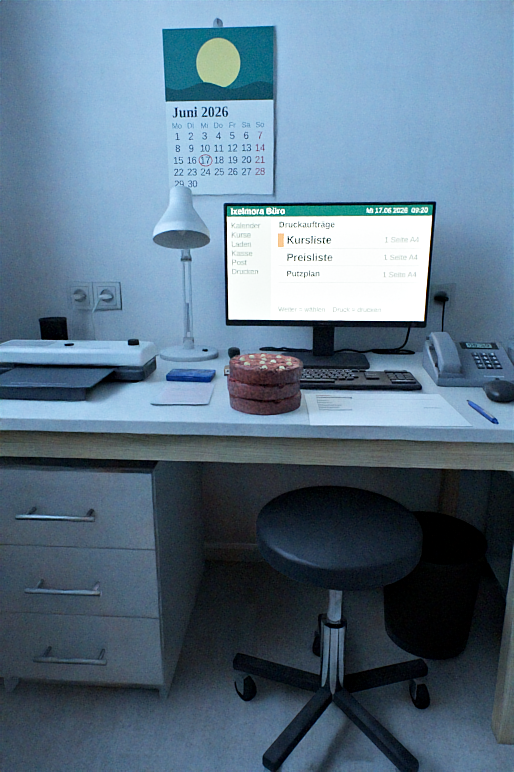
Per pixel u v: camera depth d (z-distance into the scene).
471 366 1.323
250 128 1.542
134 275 1.684
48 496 1.195
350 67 1.493
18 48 1.543
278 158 1.566
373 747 1.218
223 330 1.707
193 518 1.637
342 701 1.207
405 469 1.782
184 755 1.200
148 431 1.062
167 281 1.681
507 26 1.442
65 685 1.385
